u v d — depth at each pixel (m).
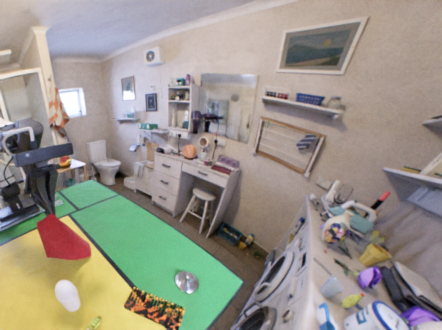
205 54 0.699
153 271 0.418
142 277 0.410
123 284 0.404
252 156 0.993
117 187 2.811
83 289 0.410
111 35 0.940
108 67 1.738
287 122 0.526
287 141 0.609
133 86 1.668
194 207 1.878
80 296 0.396
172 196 1.816
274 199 0.965
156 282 0.392
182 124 1.453
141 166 2.130
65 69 1.667
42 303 0.394
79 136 2.564
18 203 0.695
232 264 1.322
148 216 0.595
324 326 0.137
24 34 0.705
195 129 1.268
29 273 0.472
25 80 1.494
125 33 0.886
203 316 0.303
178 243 0.475
